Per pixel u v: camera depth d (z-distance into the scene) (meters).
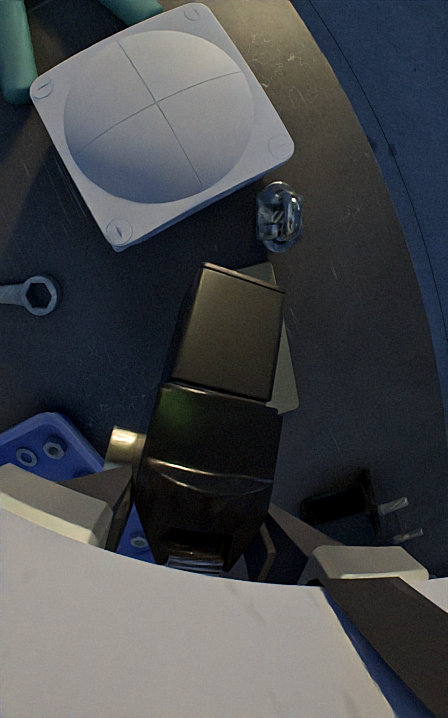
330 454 0.264
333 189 0.221
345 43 1.029
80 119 0.140
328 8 0.991
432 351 0.257
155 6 0.164
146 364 0.230
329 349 0.243
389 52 1.049
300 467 0.263
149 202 0.155
